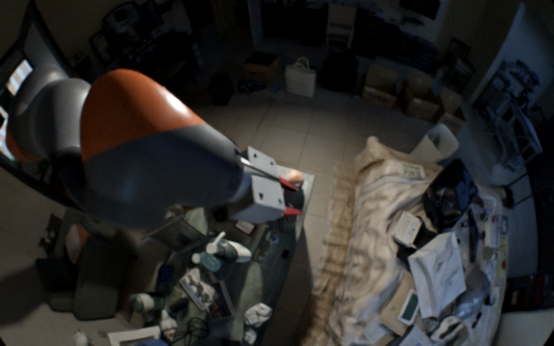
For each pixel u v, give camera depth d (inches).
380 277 27.56
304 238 52.69
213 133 7.65
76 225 37.08
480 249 25.06
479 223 28.66
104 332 23.25
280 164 65.72
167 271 21.66
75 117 5.20
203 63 109.49
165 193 5.86
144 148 4.74
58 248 29.11
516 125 60.61
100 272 31.92
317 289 44.55
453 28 60.95
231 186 8.16
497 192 31.44
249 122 76.72
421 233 30.54
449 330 15.87
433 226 31.87
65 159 4.42
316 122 74.06
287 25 110.80
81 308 20.94
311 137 70.49
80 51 36.93
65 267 26.57
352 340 22.74
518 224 33.65
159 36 74.63
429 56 82.41
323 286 44.68
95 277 29.60
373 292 26.32
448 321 17.29
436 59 90.43
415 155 52.59
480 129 67.30
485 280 17.49
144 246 53.11
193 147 6.36
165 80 74.91
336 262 47.93
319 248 50.76
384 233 32.79
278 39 118.58
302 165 64.84
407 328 21.04
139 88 4.79
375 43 89.79
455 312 18.78
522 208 36.23
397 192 35.35
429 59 84.24
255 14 96.89
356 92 82.62
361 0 82.37
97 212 4.06
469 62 67.05
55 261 24.52
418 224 29.86
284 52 106.43
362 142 67.77
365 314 25.12
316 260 49.07
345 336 23.48
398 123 71.58
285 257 23.23
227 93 81.38
